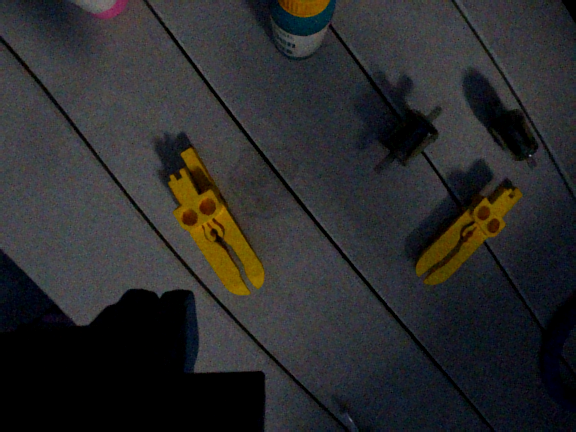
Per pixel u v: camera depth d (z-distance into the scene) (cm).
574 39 30.3
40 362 5.8
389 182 27.9
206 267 26.0
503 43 29.1
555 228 30.9
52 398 5.2
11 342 6.2
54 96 23.7
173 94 25.1
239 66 25.7
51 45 23.4
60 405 5.1
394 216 28.1
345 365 28.2
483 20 28.7
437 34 28.1
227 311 27.0
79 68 23.8
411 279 28.6
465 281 29.5
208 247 24.7
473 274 29.6
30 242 23.7
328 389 28.1
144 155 24.9
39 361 5.8
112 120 24.4
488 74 29.0
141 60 24.5
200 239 24.6
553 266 31.1
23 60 23.3
